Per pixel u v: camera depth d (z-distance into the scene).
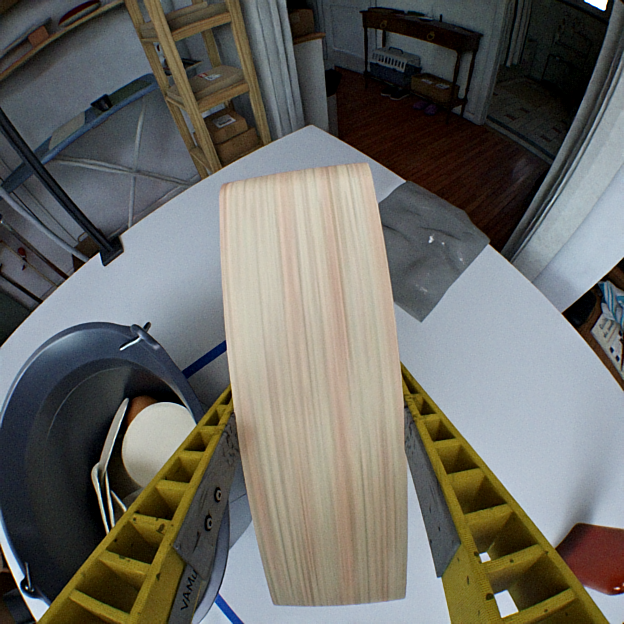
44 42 0.544
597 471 0.296
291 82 0.899
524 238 0.559
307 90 1.077
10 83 0.627
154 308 0.516
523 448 0.343
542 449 0.336
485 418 0.373
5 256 1.182
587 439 0.324
